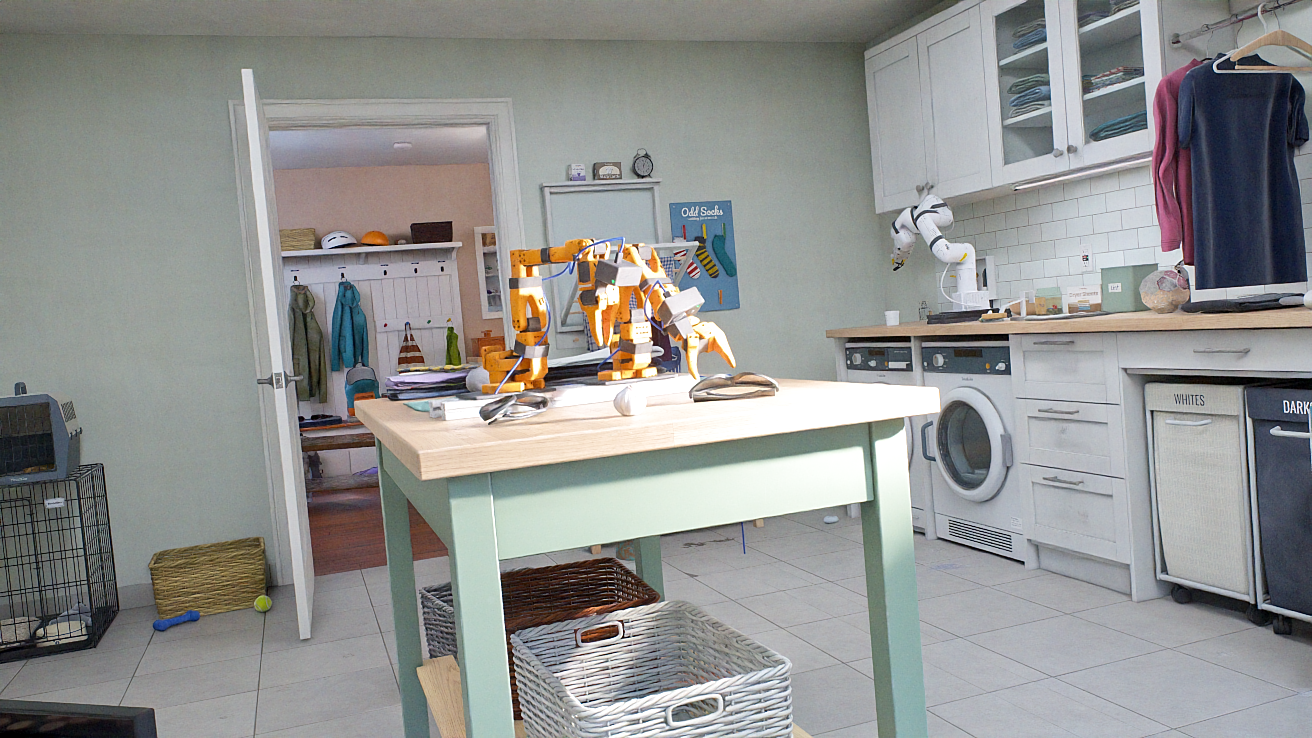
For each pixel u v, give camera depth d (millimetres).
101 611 4356
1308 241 3317
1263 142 3196
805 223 5527
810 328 5546
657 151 5236
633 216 5185
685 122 5286
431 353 8413
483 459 1373
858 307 5644
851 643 3186
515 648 2004
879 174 5034
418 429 1662
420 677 2545
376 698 3059
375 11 4392
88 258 4375
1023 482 3807
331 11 4342
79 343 4368
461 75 4896
